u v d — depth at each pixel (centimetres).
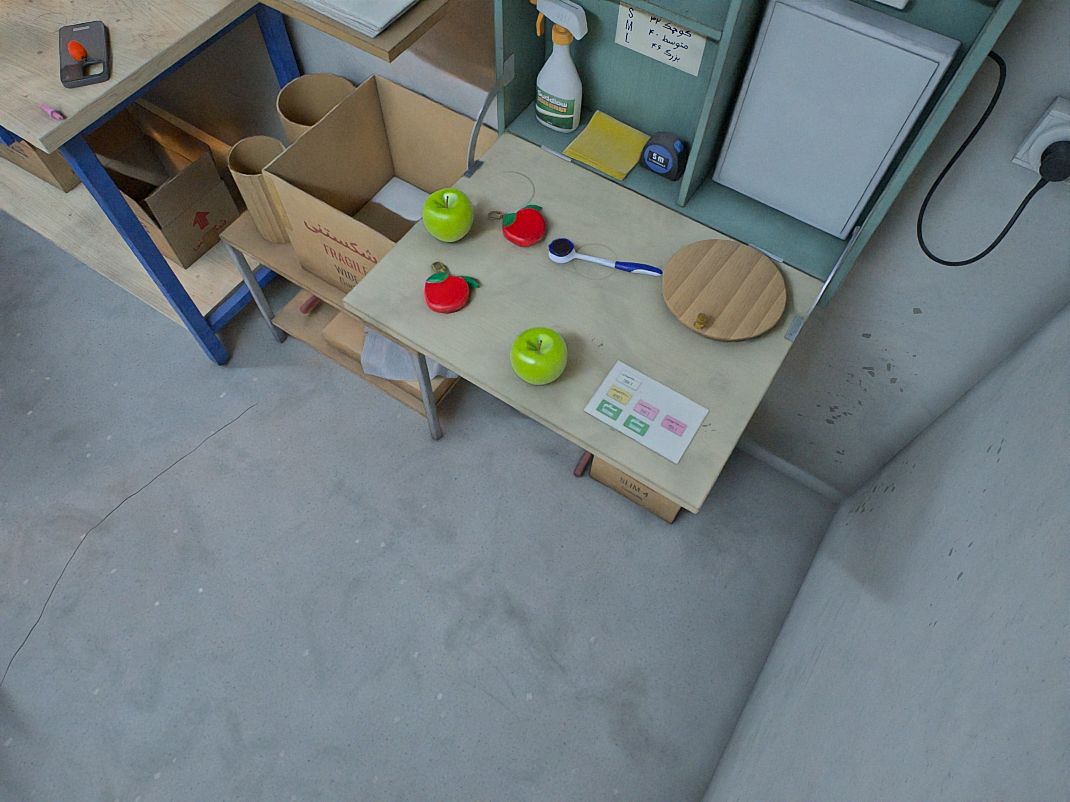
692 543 180.3
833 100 99.9
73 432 192.0
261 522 181.0
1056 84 88.2
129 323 208.9
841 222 114.3
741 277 110.6
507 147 126.7
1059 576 69.7
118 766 154.6
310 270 161.3
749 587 175.3
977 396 125.5
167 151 200.5
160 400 197.1
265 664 165.0
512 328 108.4
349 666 165.1
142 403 196.5
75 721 158.6
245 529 180.1
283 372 201.9
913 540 115.8
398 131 161.4
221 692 162.0
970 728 69.9
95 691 161.6
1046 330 110.9
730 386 104.2
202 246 199.2
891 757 82.1
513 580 175.1
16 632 167.4
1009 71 90.0
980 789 63.0
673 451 98.9
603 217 119.3
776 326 109.4
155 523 180.4
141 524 180.3
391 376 181.8
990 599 80.4
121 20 140.1
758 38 99.6
